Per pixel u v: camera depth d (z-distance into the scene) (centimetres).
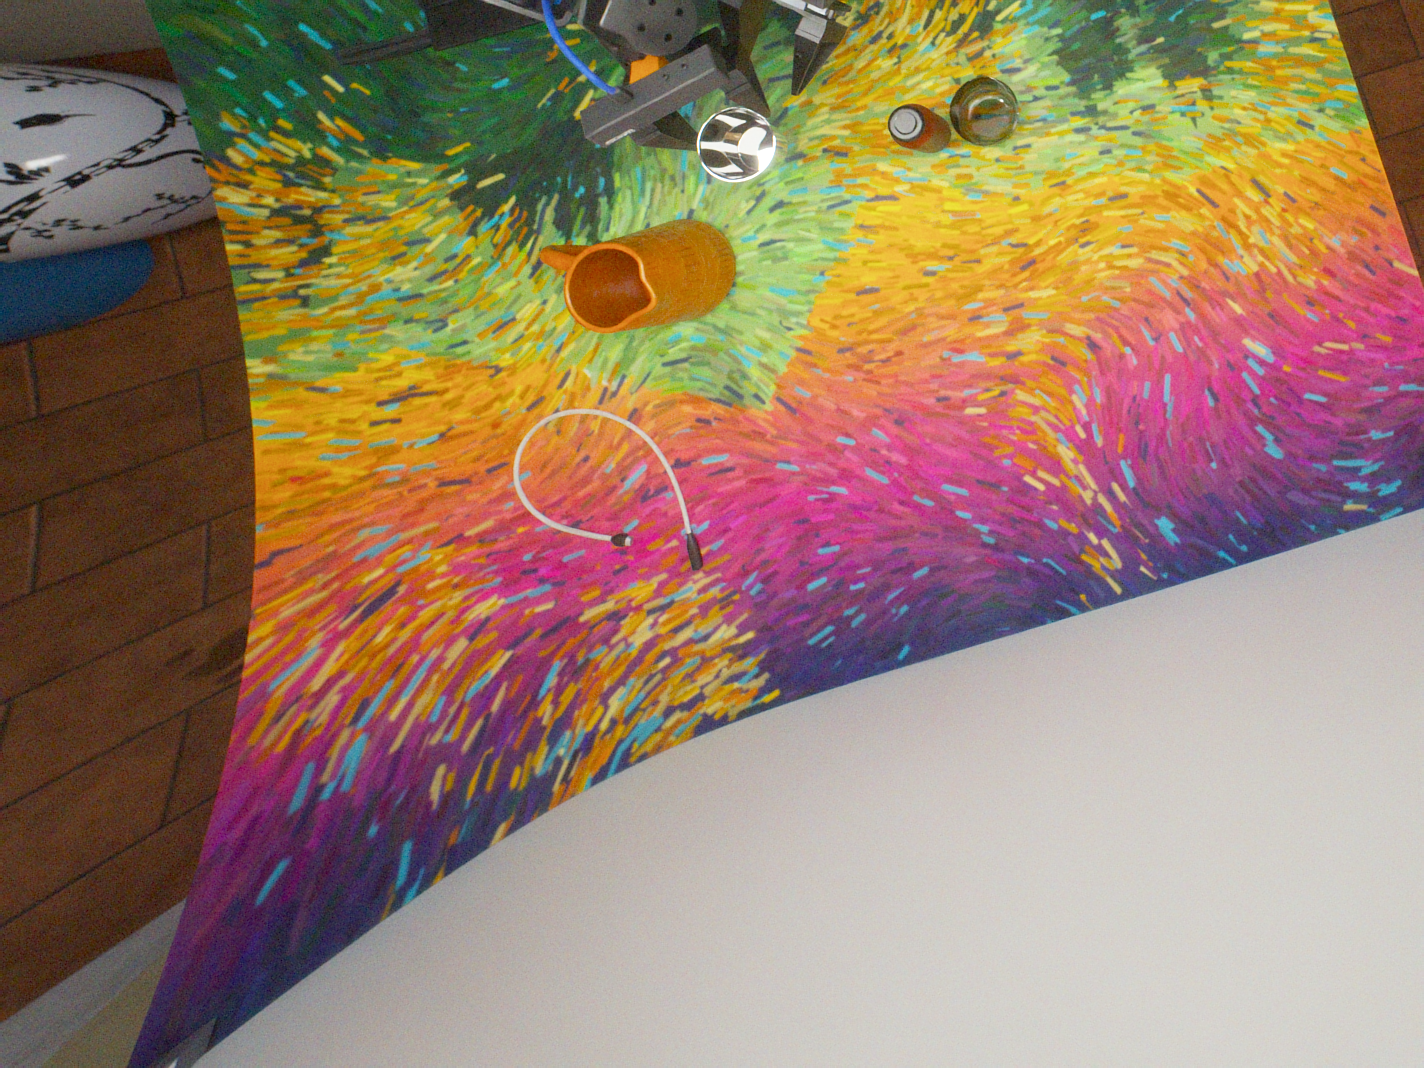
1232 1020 56.4
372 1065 85.5
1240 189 106.8
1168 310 105.4
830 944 69.4
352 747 101.2
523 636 101.8
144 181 152.5
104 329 182.9
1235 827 65.6
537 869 92.9
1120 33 108.7
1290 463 103.6
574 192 106.8
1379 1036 54.7
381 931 98.7
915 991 63.9
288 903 100.4
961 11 109.0
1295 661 81.3
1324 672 78.6
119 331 182.9
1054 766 76.8
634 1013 73.7
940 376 104.6
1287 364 104.7
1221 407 104.3
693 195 106.7
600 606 102.1
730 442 103.9
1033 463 103.6
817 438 103.9
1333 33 108.7
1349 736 70.6
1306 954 57.9
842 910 71.2
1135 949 60.6
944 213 106.5
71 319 179.3
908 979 64.7
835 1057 63.5
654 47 66.3
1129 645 92.2
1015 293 105.6
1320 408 104.2
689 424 104.1
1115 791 71.9
